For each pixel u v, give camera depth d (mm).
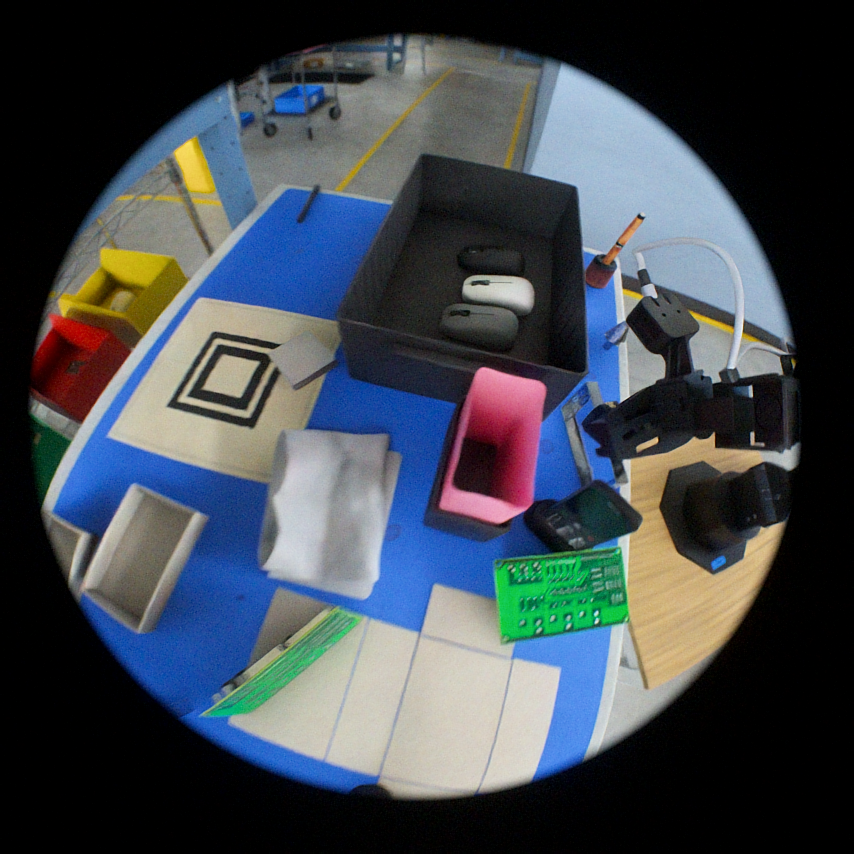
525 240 622
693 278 1717
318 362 460
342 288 550
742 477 479
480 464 419
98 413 425
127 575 333
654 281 1825
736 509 485
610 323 552
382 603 347
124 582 329
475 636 335
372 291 471
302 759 271
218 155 531
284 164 2397
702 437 261
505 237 621
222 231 1982
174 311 515
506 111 3202
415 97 3239
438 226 624
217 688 295
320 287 549
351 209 656
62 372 829
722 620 476
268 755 269
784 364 219
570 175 1491
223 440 418
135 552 345
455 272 566
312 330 505
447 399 448
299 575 341
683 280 1752
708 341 1799
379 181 2314
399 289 539
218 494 387
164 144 369
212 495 386
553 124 1317
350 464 405
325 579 346
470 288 521
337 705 298
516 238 622
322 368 458
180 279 858
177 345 481
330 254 588
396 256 561
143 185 2281
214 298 528
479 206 607
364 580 332
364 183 2292
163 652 304
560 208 570
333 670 313
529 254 602
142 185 2283
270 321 509
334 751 277
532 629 321
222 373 462
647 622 480
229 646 316
